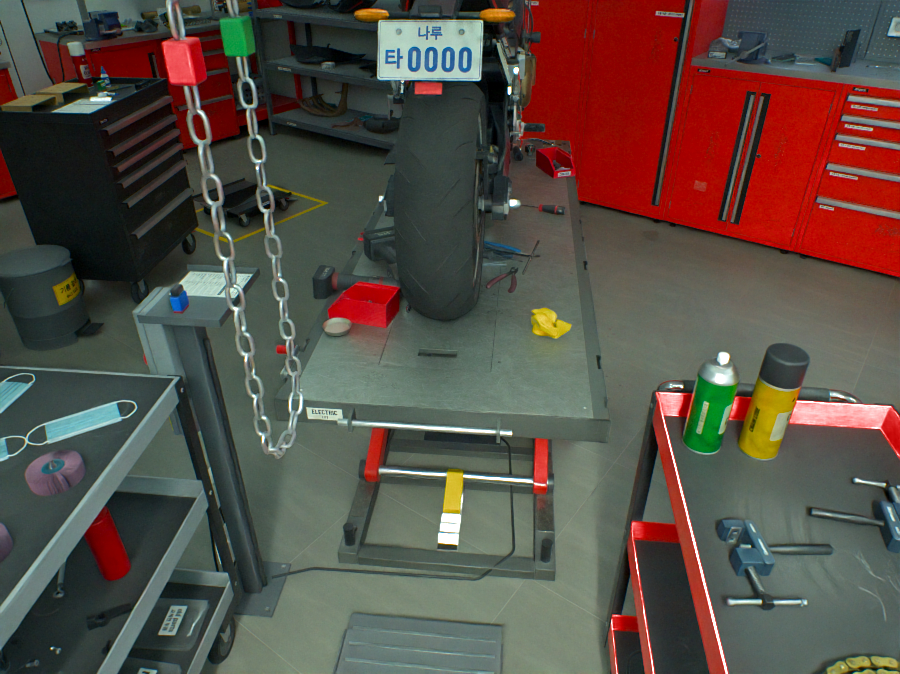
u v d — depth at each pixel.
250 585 1.894
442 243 1.493
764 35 3.302
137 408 1.264
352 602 1.898
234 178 4.857
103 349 2.985
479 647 1.735
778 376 1.054
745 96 3.519
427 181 1.456
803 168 3.504
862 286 3.462
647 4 3.601
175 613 1.611
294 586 1.943
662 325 3.145
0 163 4.345
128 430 1.211
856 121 3.246
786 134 3.481
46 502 1.065
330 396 1.572
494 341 1.769
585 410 1.526
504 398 1.564
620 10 3.698
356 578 1.966
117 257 3.125
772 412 1.088
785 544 0.968
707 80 3.594
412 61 1.342
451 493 2.125
